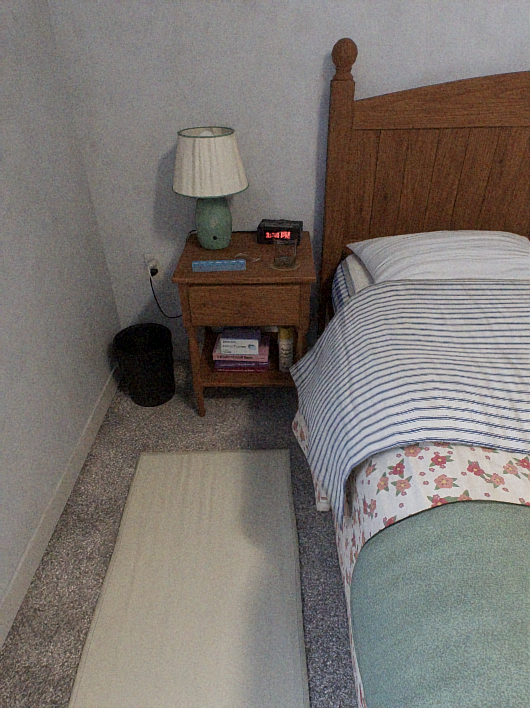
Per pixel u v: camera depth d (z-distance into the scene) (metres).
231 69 1.527
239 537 1.404
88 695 1.080
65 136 1.556
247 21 1.455
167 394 1.907
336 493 1.007
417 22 1.447
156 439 1.751
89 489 1.568
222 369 1.792
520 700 0.531
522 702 0.530
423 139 1.573
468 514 0.726
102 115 1.612
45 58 1.428
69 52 1.512
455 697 0.557
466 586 0.644
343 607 1.237
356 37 1.471
